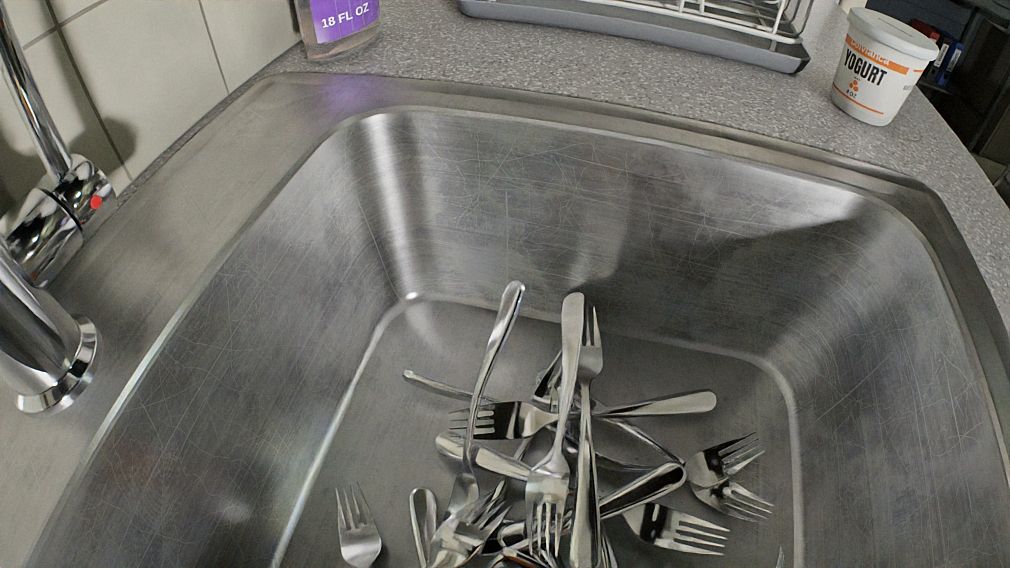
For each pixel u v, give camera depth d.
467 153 0.317
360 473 0.317
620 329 0.399
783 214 0.289
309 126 0.286
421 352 0.384
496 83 0.328
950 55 2.066
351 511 0.300
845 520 0.245
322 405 0.325
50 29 0.170
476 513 0.275
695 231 0.317
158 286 0.200
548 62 0.354
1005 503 0.136
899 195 0.261
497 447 0.334
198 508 0.207
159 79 0.255
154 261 0.210
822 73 0.386
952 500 0.168
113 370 0.169
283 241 0.259
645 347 0.390
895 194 0.261
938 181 0.282
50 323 0.148
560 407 0.321
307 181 0.272
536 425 0.322
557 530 0.257
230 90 0.323
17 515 0.124
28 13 0.154
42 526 0.123
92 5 0.189
